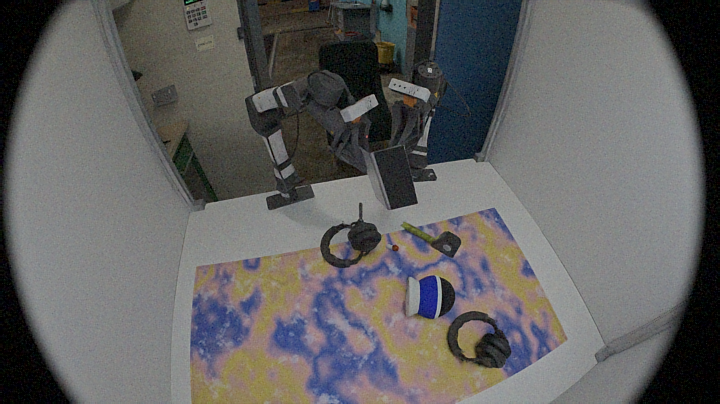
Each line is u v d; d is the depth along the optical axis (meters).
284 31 6.651
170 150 1.049
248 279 0.808
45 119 0.273
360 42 1.890
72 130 0.366
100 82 0.458
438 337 0.670
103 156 0.490
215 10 0.917
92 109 0.437
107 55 0.470
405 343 0.664
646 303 0.401
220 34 1.011
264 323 0.706
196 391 0.531
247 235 0.934
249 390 0.559
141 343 0.486
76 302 0.312
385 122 1.888
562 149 0.742
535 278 0.769
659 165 0.369
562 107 0.698
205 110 1.276
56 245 0.293
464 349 0.635
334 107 0.586
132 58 0.915
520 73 0.855
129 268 0.540
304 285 0.799
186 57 1.033
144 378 0.434
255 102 0.718
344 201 1.047
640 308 0.421
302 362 0.629
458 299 0.749
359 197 1.061
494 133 1.084
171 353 0.601
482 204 1.021
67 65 0.316
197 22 0.912
